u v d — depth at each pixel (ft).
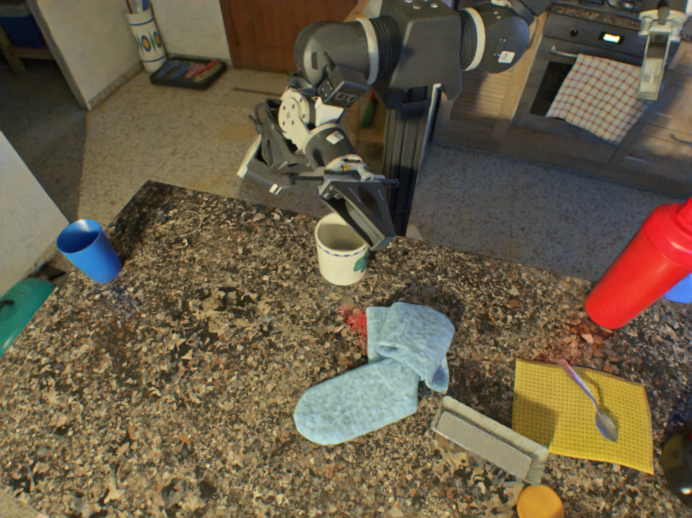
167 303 2.025
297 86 1.953
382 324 1.922
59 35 7.322
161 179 7.118
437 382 1.716
